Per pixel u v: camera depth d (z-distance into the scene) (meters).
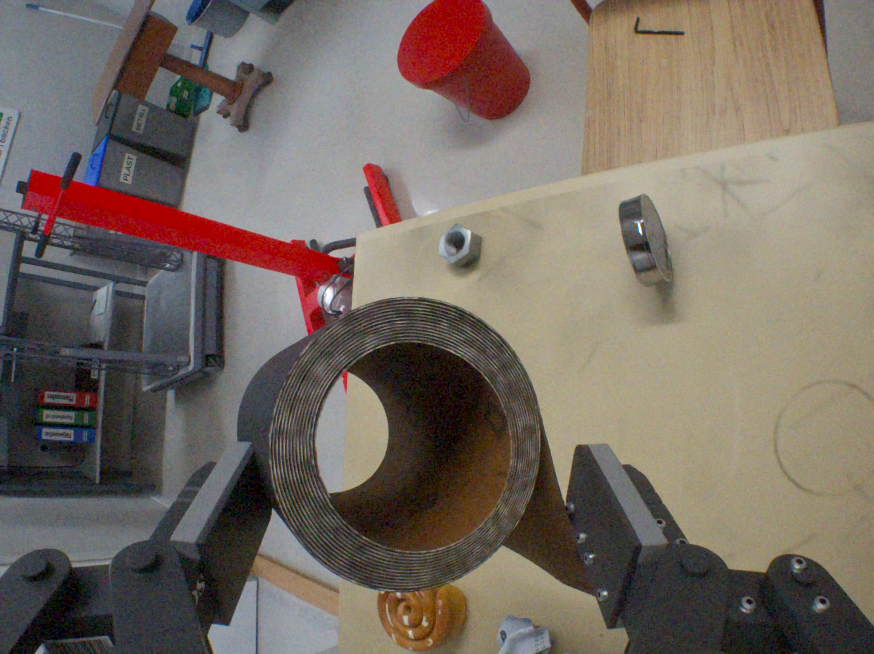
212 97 2.794
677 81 0.575
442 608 0.344
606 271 0.332
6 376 1.980
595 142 0.649
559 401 0.343
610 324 0.326
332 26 2.002
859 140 0.224
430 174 1.476
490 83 1.174
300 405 0.088
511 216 0.390
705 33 0.550
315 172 1.883
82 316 2.719
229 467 0.099
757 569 0.238
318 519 0.086
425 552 0.093
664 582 0.066
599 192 0.342
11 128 2.359
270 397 0.094
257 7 2.264
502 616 0.343
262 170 2.174
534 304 0.367
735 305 0.272
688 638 0.055
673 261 0.301
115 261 2.895
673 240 0.303
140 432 2.782
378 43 1.755
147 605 0.061
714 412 0.272
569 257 0.352
